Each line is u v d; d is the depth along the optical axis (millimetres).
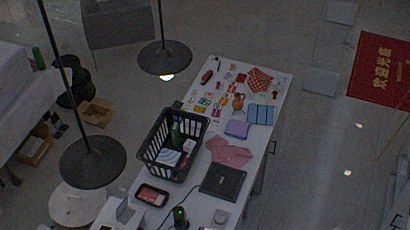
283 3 5608
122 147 1439
